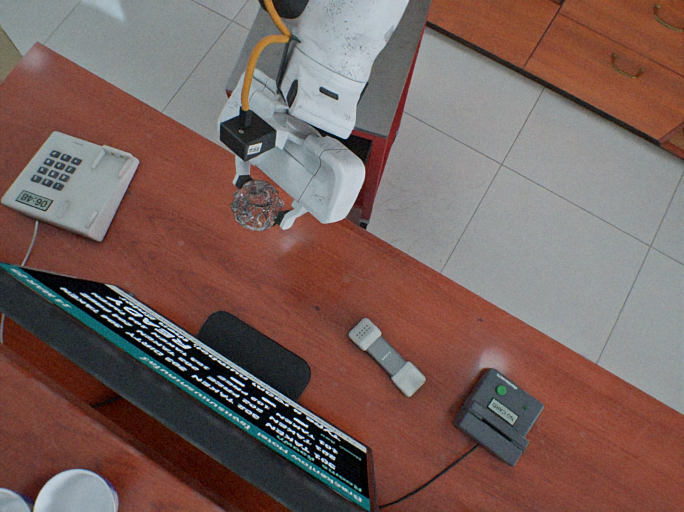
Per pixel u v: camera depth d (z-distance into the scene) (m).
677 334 1.647
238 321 0.895
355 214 1.752
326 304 0.914
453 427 0.861
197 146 0.990
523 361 0.888
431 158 1.802
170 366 0.549
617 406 0.868
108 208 0.921
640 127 1.699
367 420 0.865
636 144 1.813
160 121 1.004
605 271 1.700
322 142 0.531
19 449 0.545
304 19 0.491
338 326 0.904
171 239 0.944
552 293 1.682
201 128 1.834
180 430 0.476
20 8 1.968
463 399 0.873
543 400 0.871
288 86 0.494
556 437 0.856
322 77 0.487
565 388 0.876
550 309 1.669
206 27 1.939
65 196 0.911
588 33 1.487
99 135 0.997
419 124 1.834
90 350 0.493
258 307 0.913
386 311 0.910
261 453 0.470
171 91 1.872
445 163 1.797
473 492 0.836
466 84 1.874
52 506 0.499
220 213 0.956
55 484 0.494
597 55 1.539
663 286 1.686
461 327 0.903
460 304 0.913
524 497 0.833
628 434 0.857
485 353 0.891
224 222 0.952
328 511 0.457
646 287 1.685
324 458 0.554
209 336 0.889
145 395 0.483
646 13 1.326
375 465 0.847
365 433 0.860
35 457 0.543
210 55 1.908
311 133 0.564
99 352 0.492
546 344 0.895
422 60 1.899
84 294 0.626
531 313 1.666
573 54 1.588
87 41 1.927
